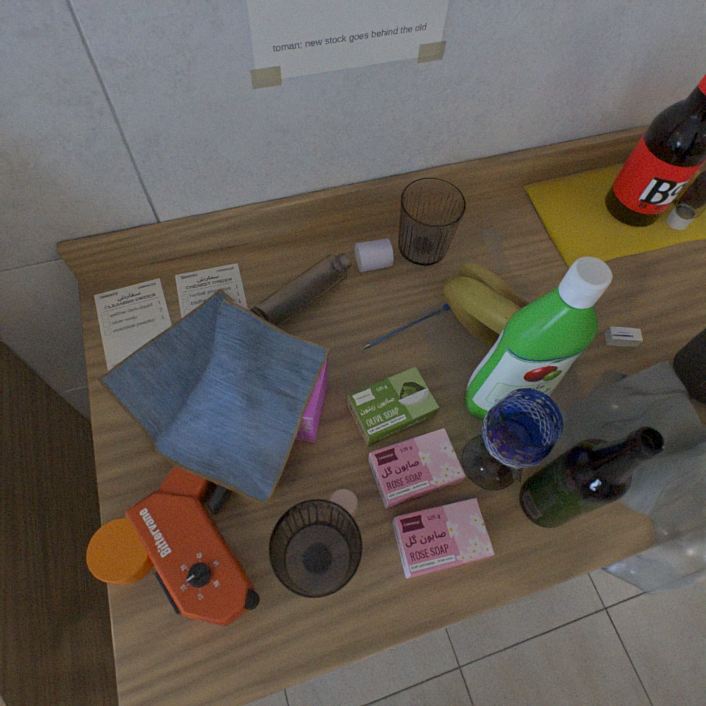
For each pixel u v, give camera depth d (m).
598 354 0.697
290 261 0.741
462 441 0.629
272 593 0.541
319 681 1.228
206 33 0.506
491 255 0.766
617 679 1.263
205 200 0.681
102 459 0.596
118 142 0.575
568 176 0.847
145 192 0.644
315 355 0.585
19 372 0.815
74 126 0.544
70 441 0.945
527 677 1.254
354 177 0.730
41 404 0.865
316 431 0.617
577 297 0.433
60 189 0.602
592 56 0.681
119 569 0.512
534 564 0.568
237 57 0.535
